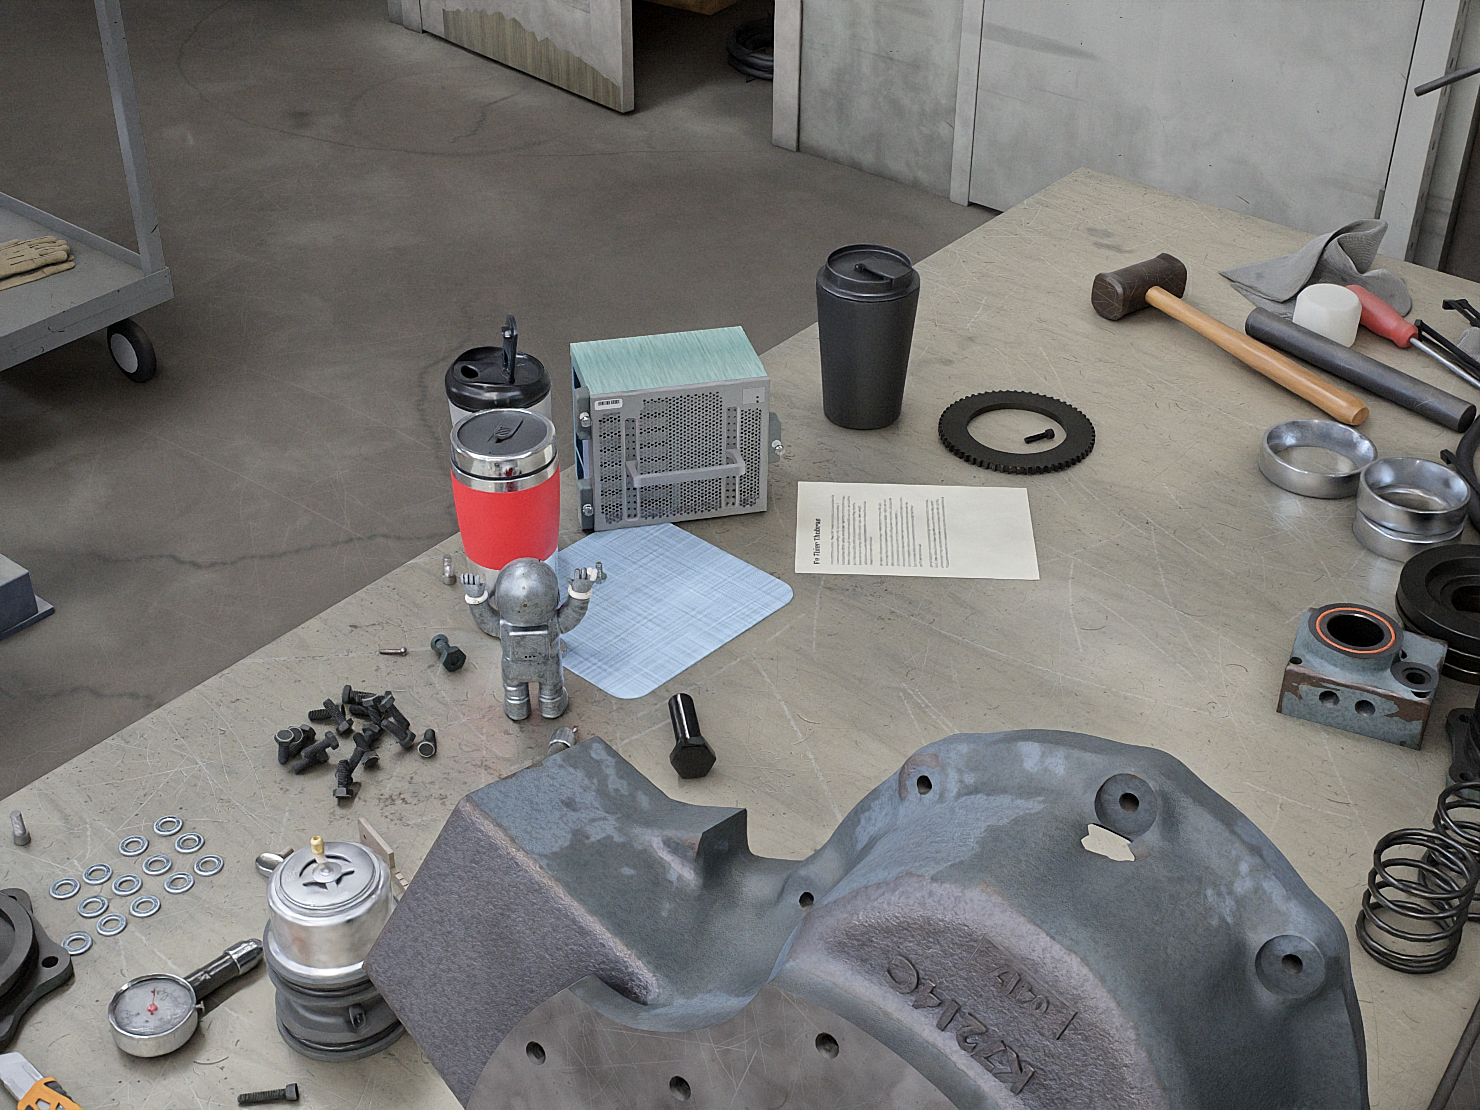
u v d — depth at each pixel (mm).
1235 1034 803
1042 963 779
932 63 4212
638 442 1684
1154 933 799
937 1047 808
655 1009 891
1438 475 1747
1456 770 1451
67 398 3567
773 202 4318
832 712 1521
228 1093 1205
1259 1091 812
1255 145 3798
